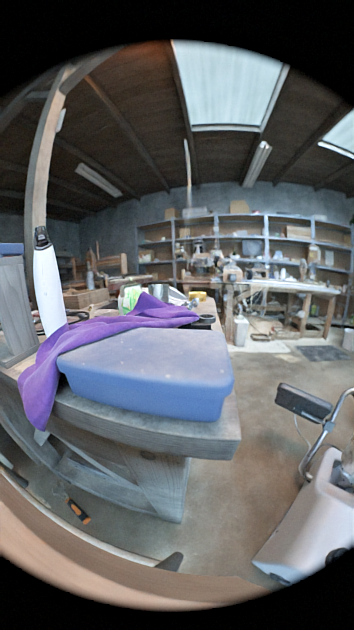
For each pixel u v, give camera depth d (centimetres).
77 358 11.7
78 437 17.2
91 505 42.3
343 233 196.0
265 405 102.2
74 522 32.0
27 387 11.7
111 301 63.9
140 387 9.9
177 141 143.0
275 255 274.4
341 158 81.2
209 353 12.1
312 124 54.7
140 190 309.6
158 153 171.6
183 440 9.8
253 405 104.5
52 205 277.3
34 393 11.1
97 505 43.0
